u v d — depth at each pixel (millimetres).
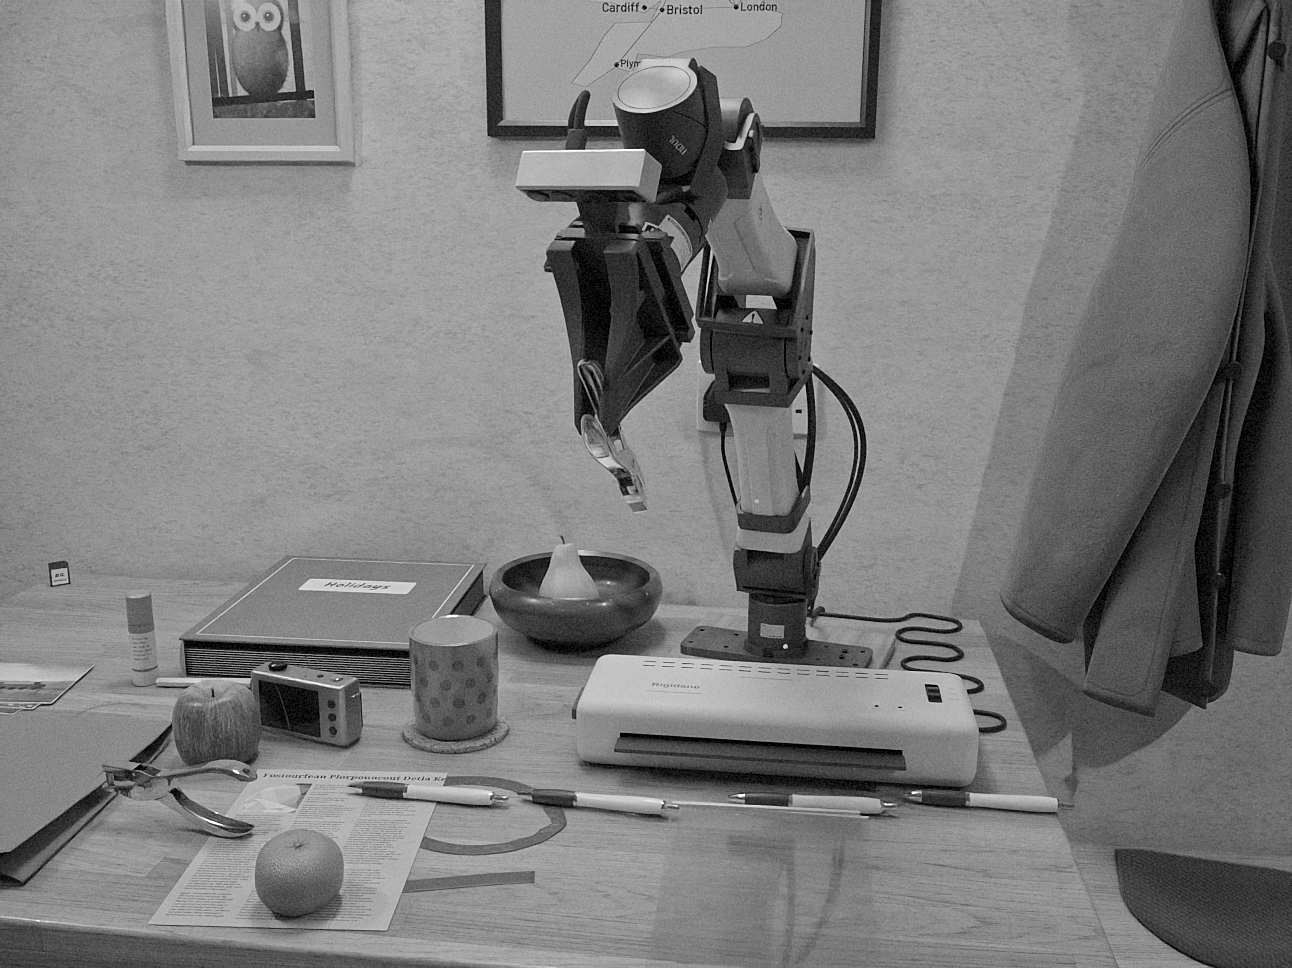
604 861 936
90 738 1091
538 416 1514
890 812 1015
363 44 1436
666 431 1498
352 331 1518
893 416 1460
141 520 1614
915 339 1436
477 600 1506
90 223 1528
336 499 1573
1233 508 1329
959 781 1044
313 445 1560
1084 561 1329
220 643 1272
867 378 1453
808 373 1142
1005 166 1379
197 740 1053
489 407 1519
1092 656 1357
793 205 1418
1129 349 1274
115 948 844
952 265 1411
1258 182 1191
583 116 766
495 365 1506
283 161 1480
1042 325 1414
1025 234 1393
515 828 984
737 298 1114
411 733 1140
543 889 898
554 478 1530
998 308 1416
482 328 1497
